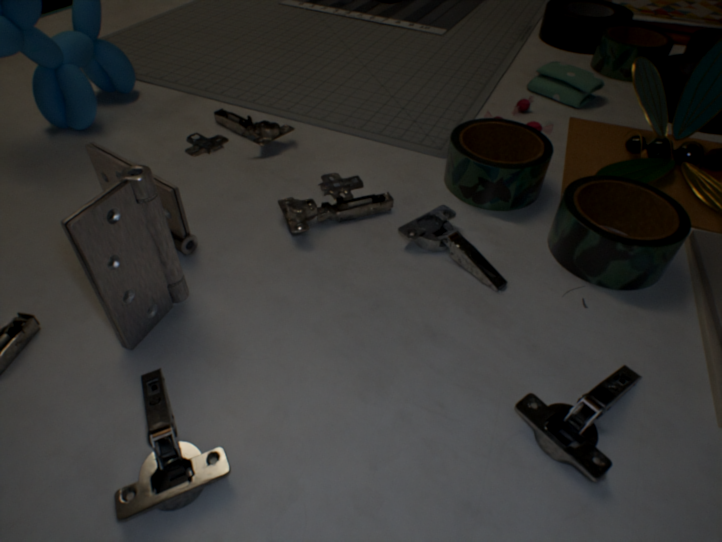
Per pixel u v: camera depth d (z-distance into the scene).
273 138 0.545
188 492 0.267
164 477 0.286
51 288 0.395
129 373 0.339
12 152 0.540
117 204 0.301
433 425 0.317
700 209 0.490
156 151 0.549
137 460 0.295
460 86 0.687
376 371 0.345
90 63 0.604
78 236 0.281
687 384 0.344
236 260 0.424
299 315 0.381
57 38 0.537
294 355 0.353
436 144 0.569
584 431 0.301
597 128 0.607
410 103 0.644
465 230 0.461
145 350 0.353
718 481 0.295
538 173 0.465
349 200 0.470
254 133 0.562
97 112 0.612
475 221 0.472
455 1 0.972
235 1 0.942
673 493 0.289
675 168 0.544
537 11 0.943
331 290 0.401
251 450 0.302
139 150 0.549
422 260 0.430
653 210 0.431
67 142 0.558
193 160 0.537
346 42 0.799
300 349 0.357
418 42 0.807
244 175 0.519
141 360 0.347
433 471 0.295
